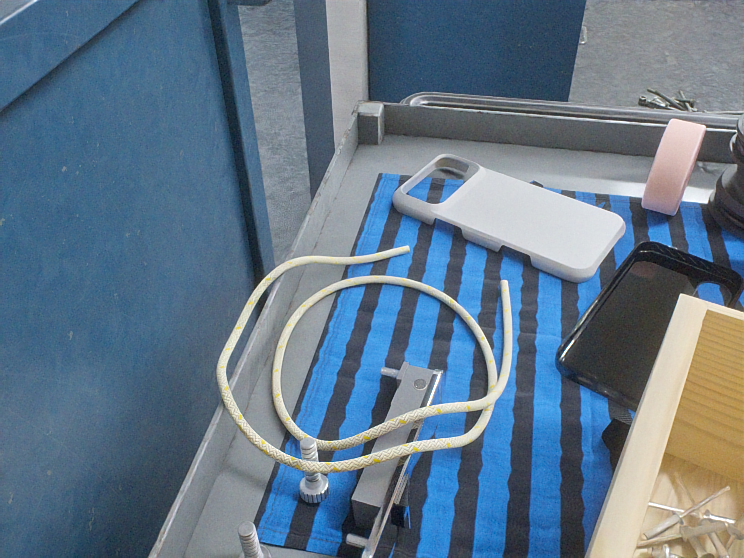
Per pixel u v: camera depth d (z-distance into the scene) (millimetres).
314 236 512
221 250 718
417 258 503
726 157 588
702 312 300
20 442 432
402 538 342
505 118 605
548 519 348
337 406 403
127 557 593
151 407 604
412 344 439
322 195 521
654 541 322
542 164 595
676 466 359
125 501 577
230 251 743
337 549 338
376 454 334
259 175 769
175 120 584
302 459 346
